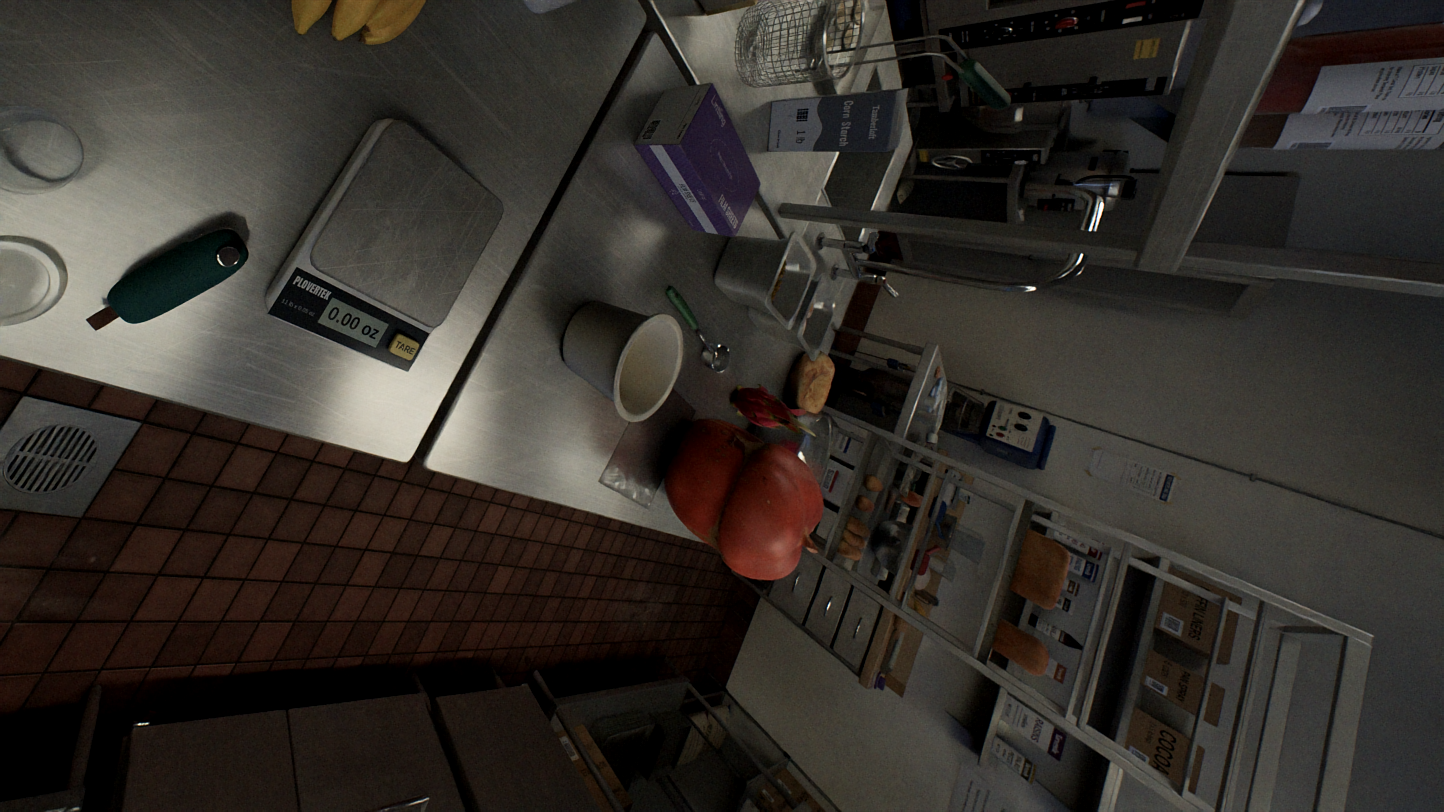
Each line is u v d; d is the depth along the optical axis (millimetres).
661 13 603
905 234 3535
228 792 1099
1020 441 2784
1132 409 2882
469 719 1662
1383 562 2175
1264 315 2715
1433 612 2055
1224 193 2543
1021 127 2466
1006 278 3328
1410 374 2340
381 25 352
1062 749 2420
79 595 1132
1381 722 2024
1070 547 2797
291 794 1165
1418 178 2187
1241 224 2453
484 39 456
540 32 494
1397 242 2460
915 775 2792
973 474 1517
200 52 325
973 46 1988
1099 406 2977
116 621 1190
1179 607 2356
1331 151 2269
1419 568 2116
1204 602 2319
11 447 1011
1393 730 2001
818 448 1039
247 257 338
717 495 697
